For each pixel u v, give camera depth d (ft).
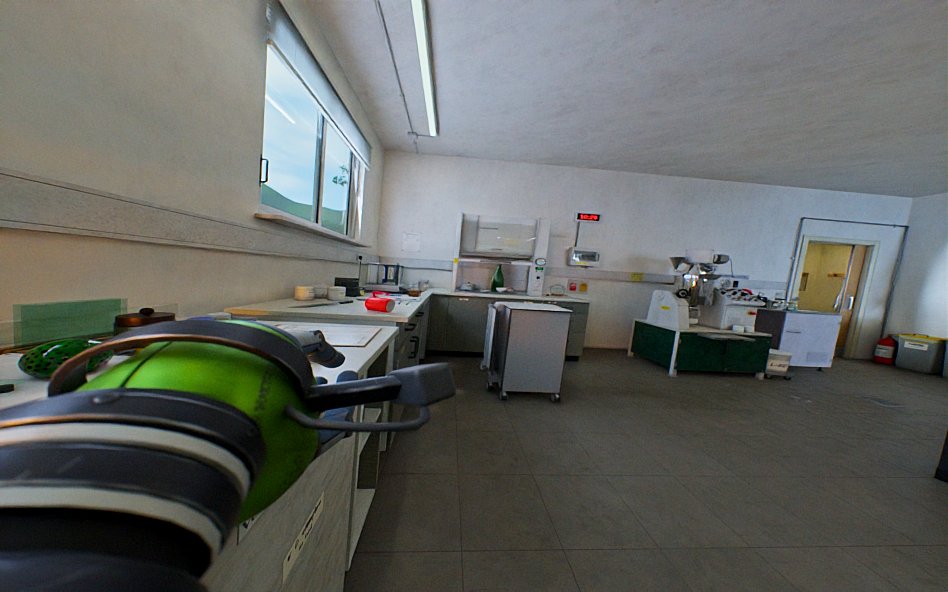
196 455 0.187
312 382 0.370
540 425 5.321
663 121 7.632
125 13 2.326
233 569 0.899
